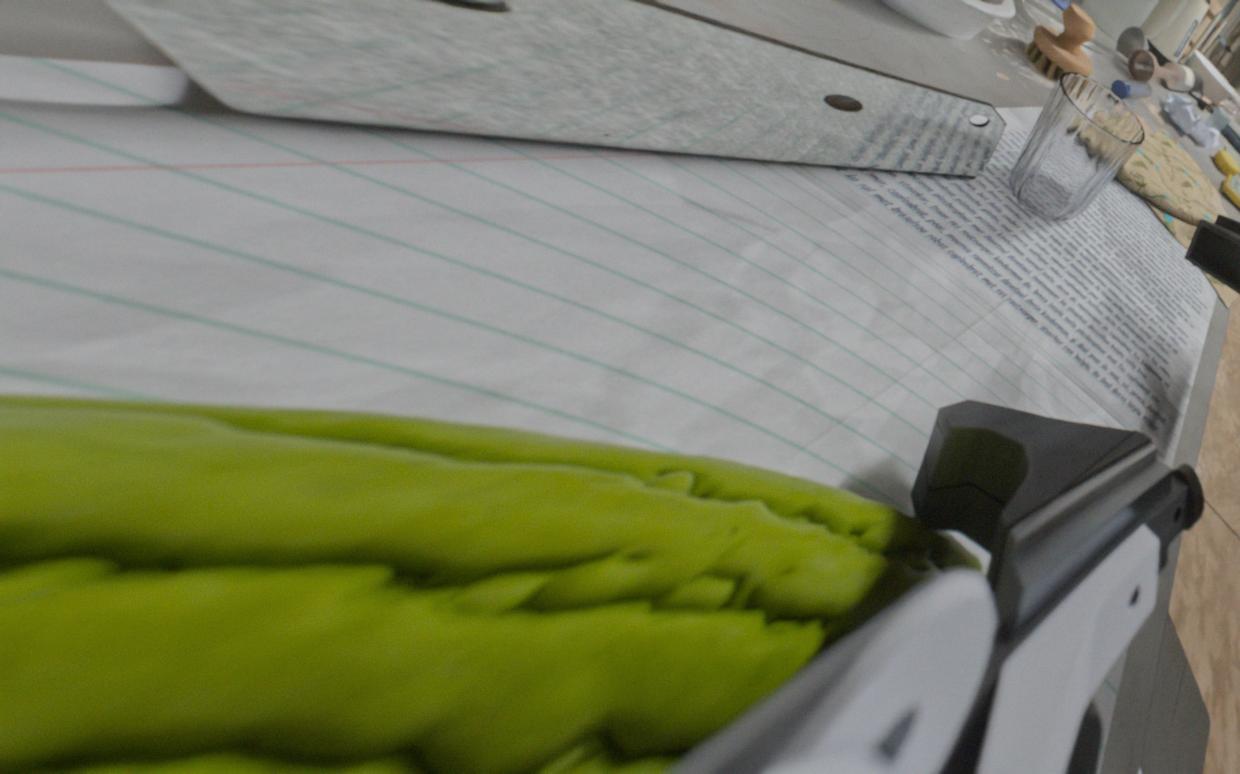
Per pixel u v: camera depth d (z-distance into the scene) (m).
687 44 0.110
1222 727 0.808
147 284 0.092
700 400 0.105
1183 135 0.617
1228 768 0.788
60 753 0.061
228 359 0.090
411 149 0.112
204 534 0.067
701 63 0.114
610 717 0.068
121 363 0.088
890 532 0.091
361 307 0.097
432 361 0.096
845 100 0.180
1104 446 0.091
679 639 0.071
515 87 0.109
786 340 0.118
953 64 0.264
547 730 0.066
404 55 0.102
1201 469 1.096
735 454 0.103
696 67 0.115
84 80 0.104
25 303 0.089
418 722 0.064
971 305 0.158
